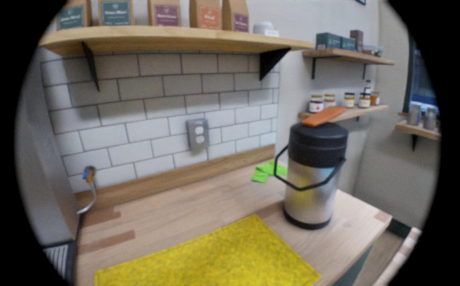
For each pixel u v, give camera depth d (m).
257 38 0.568
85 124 0.582
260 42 0.581
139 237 0.541
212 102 0.792
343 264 0.425
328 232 0.532
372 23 1.258
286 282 0.395
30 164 0.377
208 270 0.435
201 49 0.683
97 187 0.652
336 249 0.471
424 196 1.245
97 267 0.432
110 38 0.397
